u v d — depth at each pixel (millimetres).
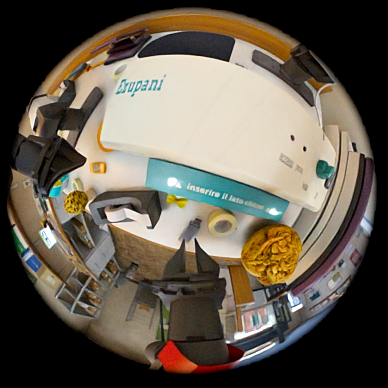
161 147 82
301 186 83
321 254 85
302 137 63
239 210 146
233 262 1579
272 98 55
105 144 86
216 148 80
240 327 434
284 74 62
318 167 66
